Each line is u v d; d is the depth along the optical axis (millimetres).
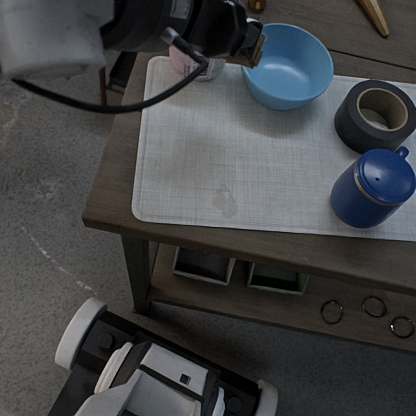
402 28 797
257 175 622
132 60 1536
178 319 1308
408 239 608
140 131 629
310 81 685
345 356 1323
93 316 1099
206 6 354
